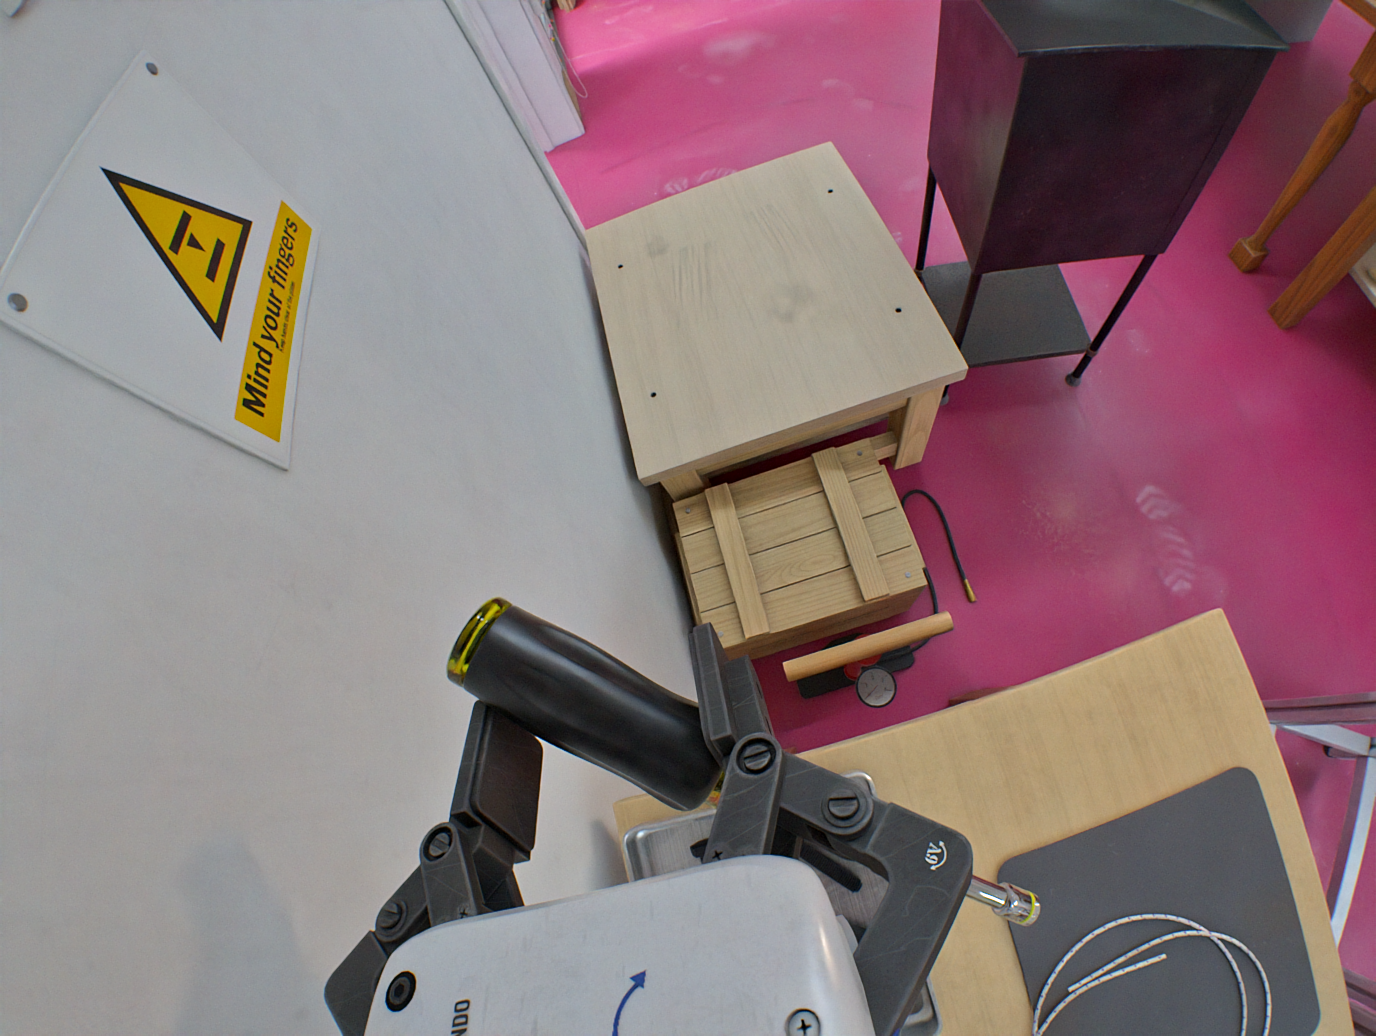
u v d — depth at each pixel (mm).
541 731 154
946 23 739
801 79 1866
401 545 343
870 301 975
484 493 476
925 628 698
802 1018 71
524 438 602
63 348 156
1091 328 1301
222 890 161
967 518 1229
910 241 1511
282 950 172
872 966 85
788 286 1026
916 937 86
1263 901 300
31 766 116
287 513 258
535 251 874
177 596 187
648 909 93
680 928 88
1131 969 310
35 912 100
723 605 1001
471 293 572
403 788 274
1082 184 718
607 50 2242
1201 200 1342
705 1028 72
